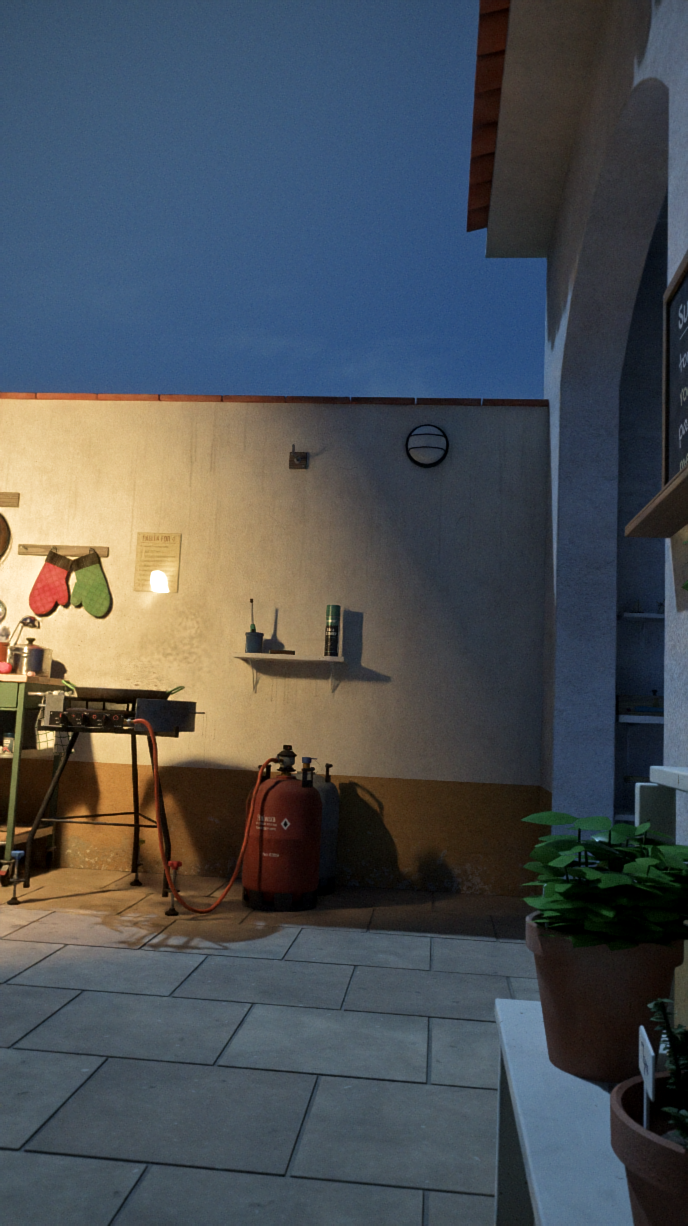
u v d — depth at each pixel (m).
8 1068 1.941
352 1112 1.806
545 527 4.333
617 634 4.246
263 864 3.631
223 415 4.543
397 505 4.410
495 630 4.300
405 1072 2.022
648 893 0.857
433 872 4.201
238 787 4.327
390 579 4.373
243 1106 1.809
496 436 4.404
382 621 4.354
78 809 4.386
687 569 1.804
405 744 4.278
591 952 0.868
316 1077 1.972
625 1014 0.870
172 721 3.574
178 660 4.423
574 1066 0.887
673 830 1.092
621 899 0.849
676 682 1.857
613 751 3.802
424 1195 1.511
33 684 4.046
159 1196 1.460
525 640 4.282
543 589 4.301
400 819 4.242
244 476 4.497
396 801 4.253
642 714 3.994
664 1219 0.487
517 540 4.338
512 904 3.969
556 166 4.005
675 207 2.006
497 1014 1.076
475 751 4.245
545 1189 0.667
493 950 3.152
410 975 2.792
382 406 4.473
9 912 3.379
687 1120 0.473
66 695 4.227
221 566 4.457
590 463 3.946
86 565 4.474
